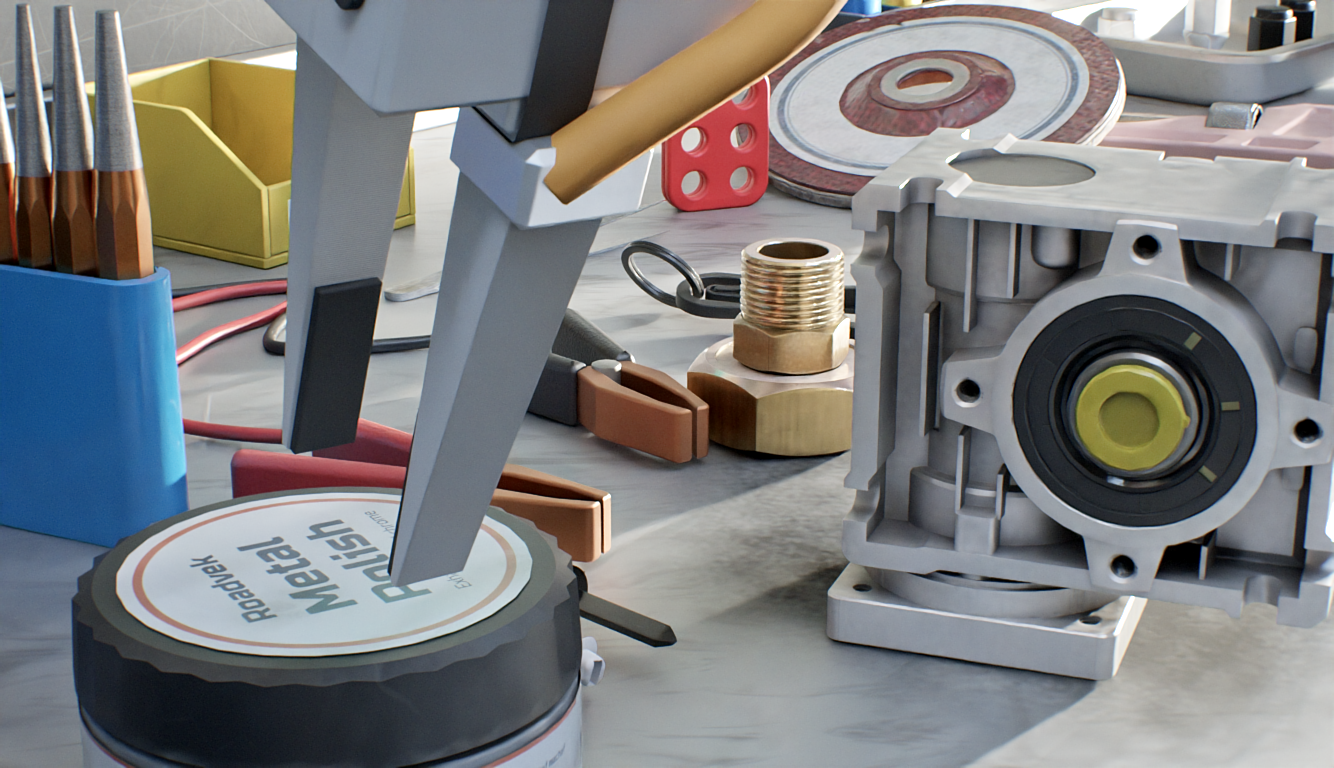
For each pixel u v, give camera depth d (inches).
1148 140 32.95
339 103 13.03
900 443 18.20
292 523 15.47
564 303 12.38
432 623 13.91
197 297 27.36
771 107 34.37
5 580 19.44
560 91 11.21
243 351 25.72
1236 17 46.29
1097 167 17.83
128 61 32.77
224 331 26.09
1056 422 17.07
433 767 13.62
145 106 29.54
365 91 10.71
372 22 10.55
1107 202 16.72
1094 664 17.47
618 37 11.26
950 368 17.24
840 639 18.21
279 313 26.84
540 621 14.10
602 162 11.29
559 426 23.29
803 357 22.40
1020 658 17.68
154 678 13.49
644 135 11.27
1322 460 16.39
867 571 18.59
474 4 10.61
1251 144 32.69
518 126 11.28
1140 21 40.82
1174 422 16.50
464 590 14.39
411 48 10.55
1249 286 16.79
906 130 33.01
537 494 20.13
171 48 33.36
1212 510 16.77
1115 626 17.55
